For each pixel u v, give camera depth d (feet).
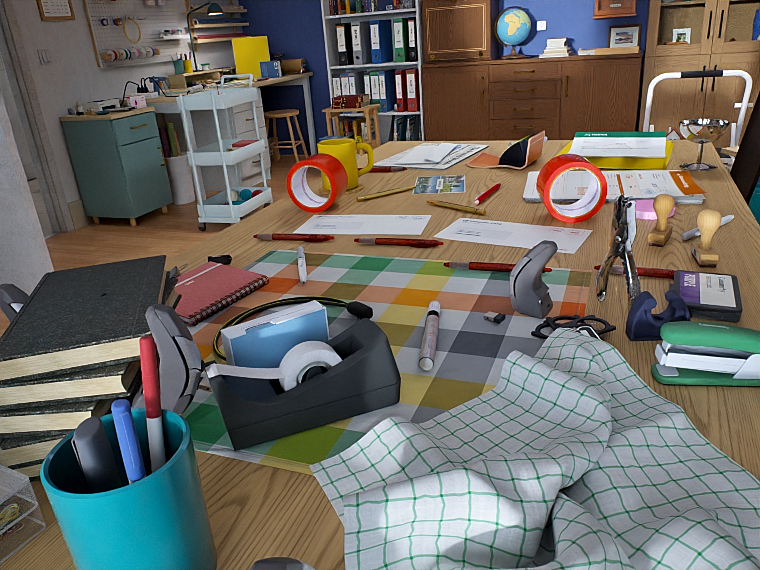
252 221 3.639
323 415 1.656
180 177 13.968
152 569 1.084
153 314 1.475
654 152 4.480
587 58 13.735
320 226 3.428
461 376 1.867
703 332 1.672
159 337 1.485
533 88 14.413
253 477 1.509
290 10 17.114
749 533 1.227
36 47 11.705
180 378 1.522
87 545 1.043
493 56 14.993
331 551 1.275
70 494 1.004
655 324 1.960
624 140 4.791
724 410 1.617
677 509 1.303
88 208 12.942
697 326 1.698
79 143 12.325
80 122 12.101
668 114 13.721
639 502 1.320
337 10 15.920
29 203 8.608
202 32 16.210
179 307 2.401
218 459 1.585
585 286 2.414
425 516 1.176
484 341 2.060
